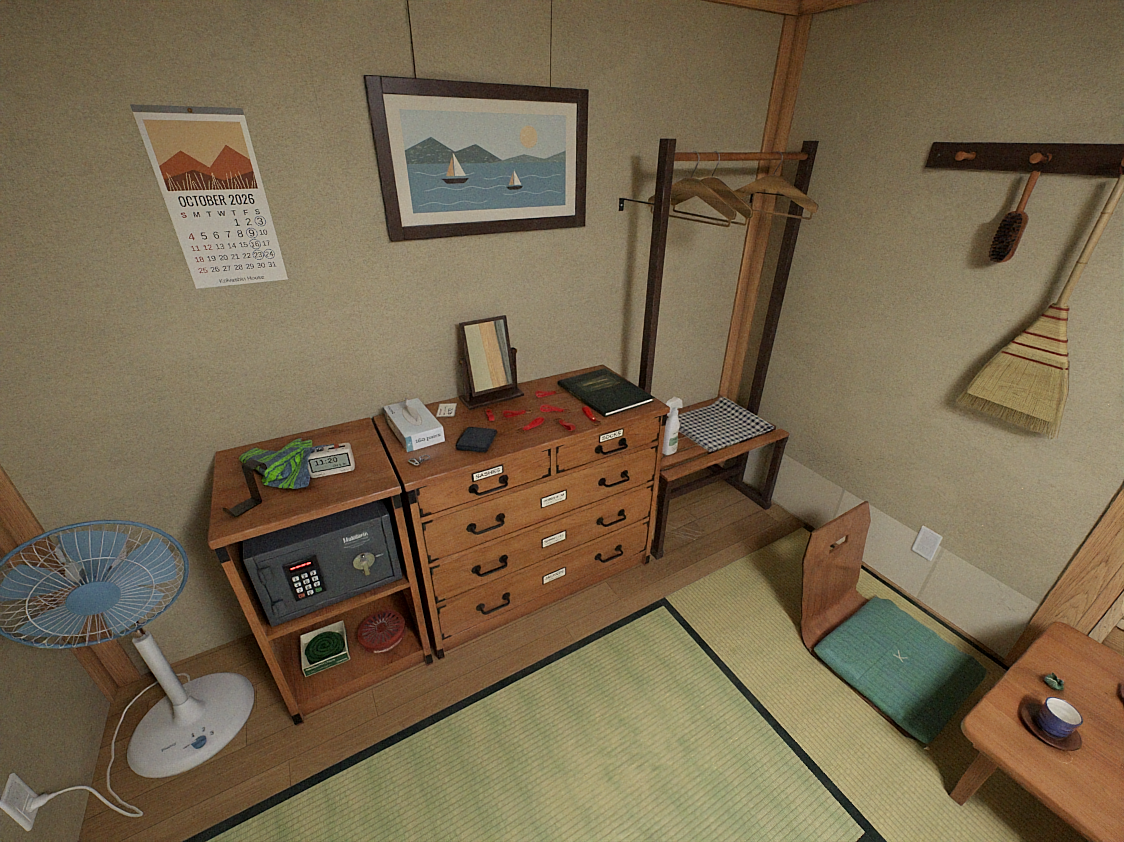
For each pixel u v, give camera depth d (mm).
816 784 1379
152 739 1422
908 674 1592
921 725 1454
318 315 1437
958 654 1660
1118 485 1357
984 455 1618
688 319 2192
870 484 1989
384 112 1289
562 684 1623
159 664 1350
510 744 1461
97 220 1124
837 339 1966
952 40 1441
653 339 1800
